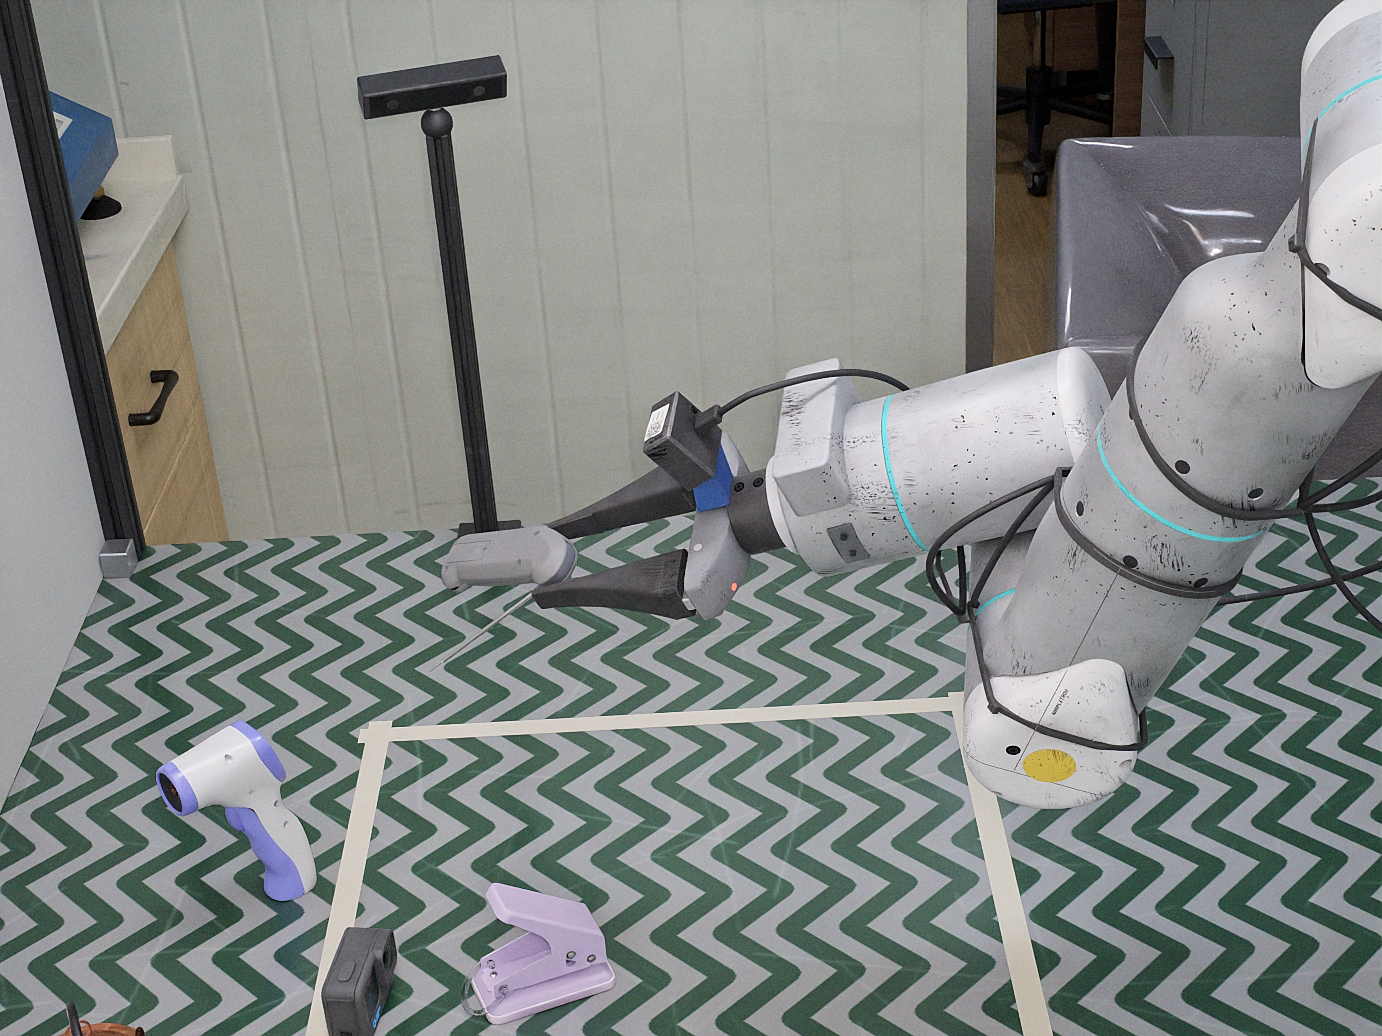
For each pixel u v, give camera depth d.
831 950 1.485
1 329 1.747
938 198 2.536
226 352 2.642
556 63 2.453
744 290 2.598
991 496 1.203
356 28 2.432
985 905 1.516
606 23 2.429
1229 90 3.765
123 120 2.488
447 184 1.806
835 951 1.484
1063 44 5.233
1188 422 1.017
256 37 2.437
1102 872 1.540
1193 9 3.715
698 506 1.292
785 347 2.637
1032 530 1.248
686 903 1.538
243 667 1.845
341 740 1.741
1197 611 1.109
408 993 1.471
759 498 1.278
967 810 1.613
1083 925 1.491
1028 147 4.688
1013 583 1.224
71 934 1.546
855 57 2.448
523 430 2.697
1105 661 1.132
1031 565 1.146
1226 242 2.832
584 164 2.516
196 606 1.939
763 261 2.579
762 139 2.500
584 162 2.514
